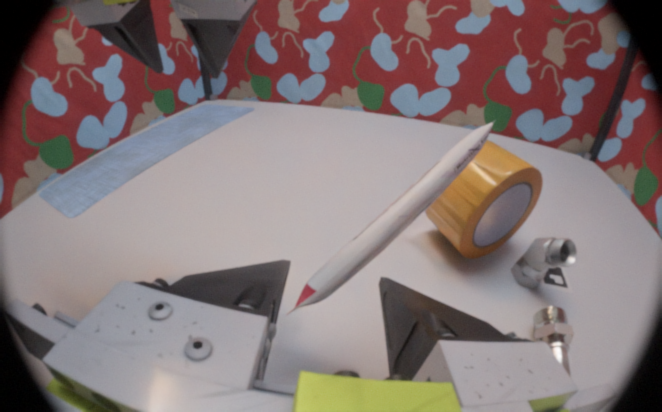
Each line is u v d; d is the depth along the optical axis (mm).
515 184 210
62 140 389
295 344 192
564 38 411
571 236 294
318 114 646
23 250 239
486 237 266
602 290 219
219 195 352
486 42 484
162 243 273
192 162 432
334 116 635
